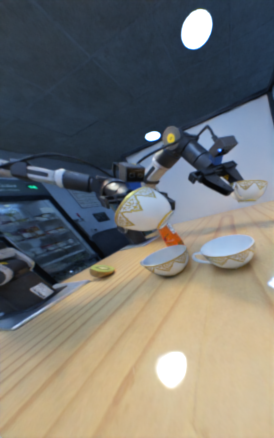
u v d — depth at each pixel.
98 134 2.139
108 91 1.495
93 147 2.442
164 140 0.336
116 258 0.563
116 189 0.310
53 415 0.115
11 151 1.974
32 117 1.549
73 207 2.478
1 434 0.113
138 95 1.649
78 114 1.688
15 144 1.868
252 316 0.152
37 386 0.143
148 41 1.159
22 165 0.283
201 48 1.329
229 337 0.137
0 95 1.247
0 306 0.302
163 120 2.244
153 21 1.045
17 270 0.308
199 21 1.120
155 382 0.118
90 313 0.242
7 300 0.296
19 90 1.250
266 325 0.139
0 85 1.173
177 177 0.963
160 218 0.214
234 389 0.101
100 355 0.157
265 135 0.774
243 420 0.086
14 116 1.475
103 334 0.187
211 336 0.143
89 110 1.664
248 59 1.586
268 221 0.482
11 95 1.271
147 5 0.956
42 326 0.243
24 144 1.914
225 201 0.981
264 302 0.166
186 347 0.139
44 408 0.122
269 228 0.411
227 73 1.694
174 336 0.155
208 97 2.010
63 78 1.252
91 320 0.222
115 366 0.141
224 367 0.115
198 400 0.100
